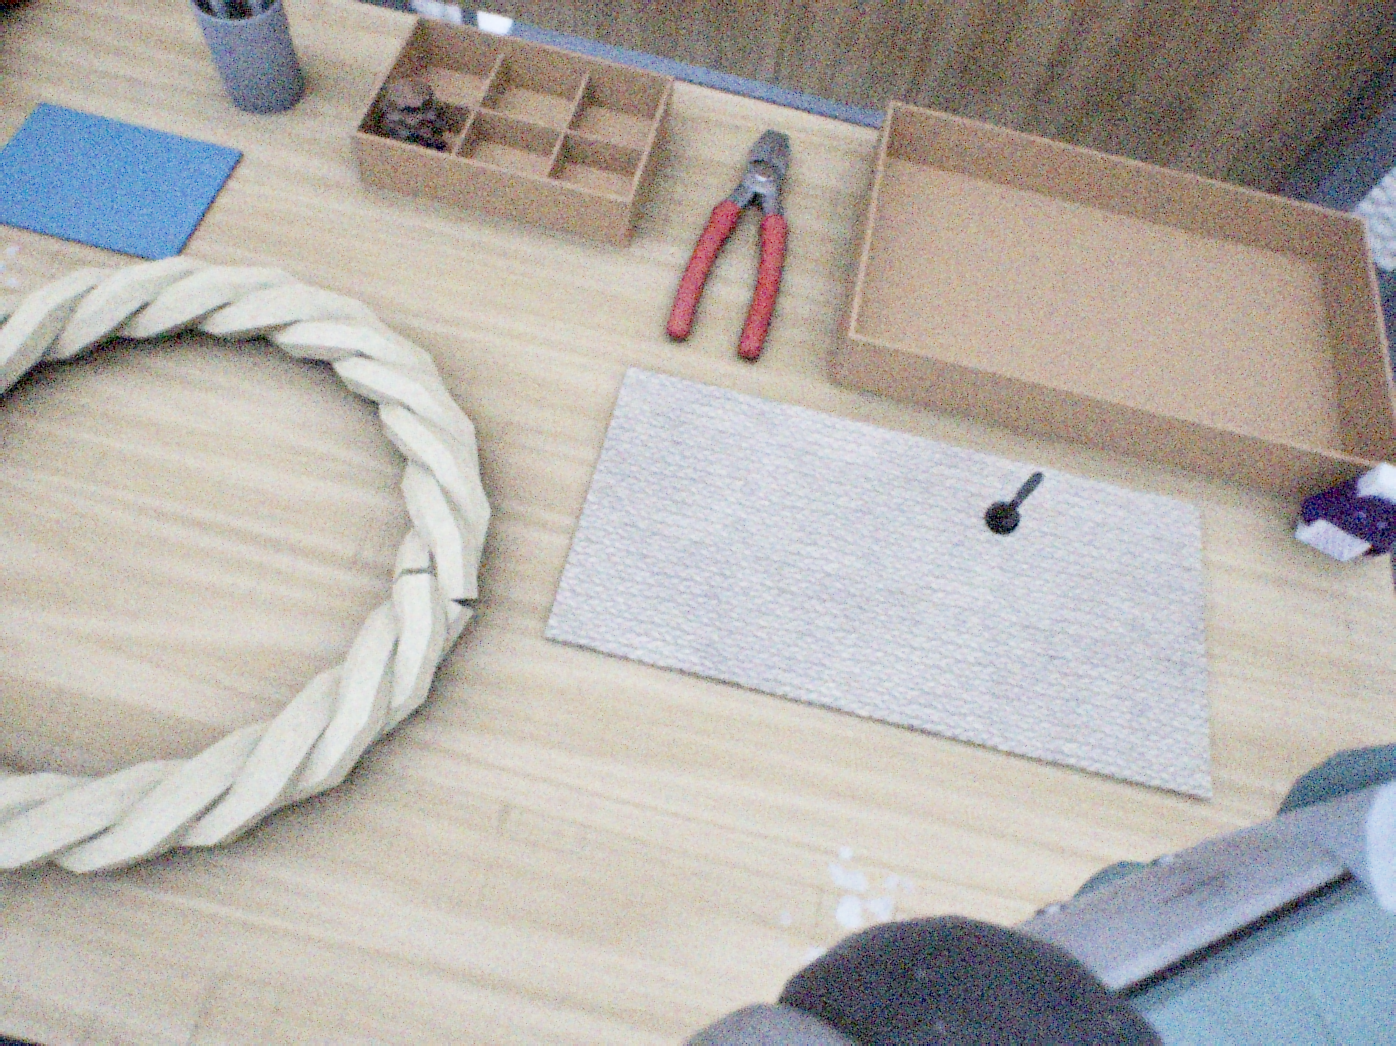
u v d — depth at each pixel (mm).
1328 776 82
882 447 499
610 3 686
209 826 360
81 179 521
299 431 469
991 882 409
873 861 407
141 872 373
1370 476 465
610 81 575
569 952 378
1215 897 60
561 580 445
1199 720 449
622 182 566
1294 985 55
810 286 550
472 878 386
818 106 1732
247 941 367
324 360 490
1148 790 436
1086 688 450
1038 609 466
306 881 379
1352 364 547
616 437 483
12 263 495
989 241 579
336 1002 361
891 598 460
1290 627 484
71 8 584
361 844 387
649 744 419
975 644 454
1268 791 442
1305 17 595
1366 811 66
